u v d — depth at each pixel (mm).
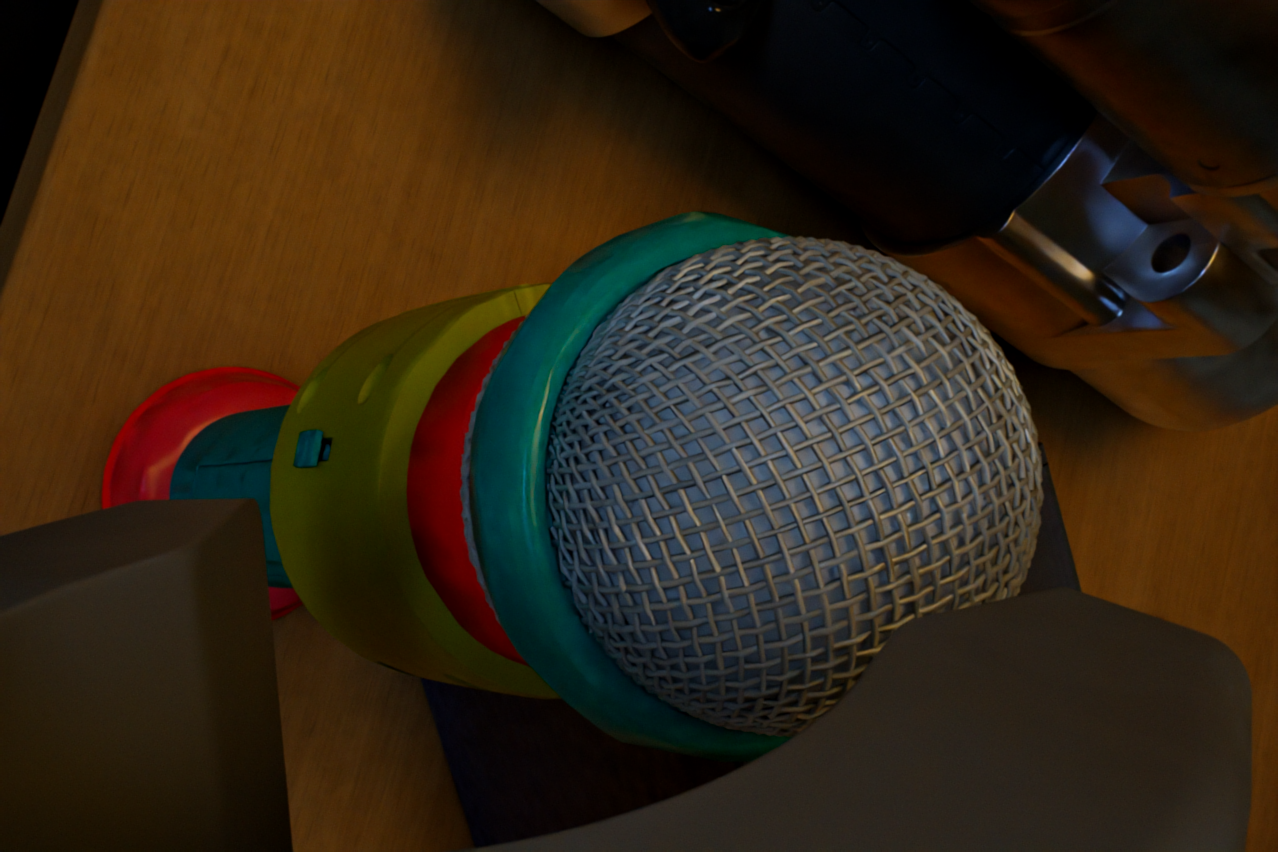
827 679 183
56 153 365
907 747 102
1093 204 415
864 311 183
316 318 395
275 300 389
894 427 179
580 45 435
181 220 378
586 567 188
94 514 156
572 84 433
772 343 180
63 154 365
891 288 191
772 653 182
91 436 366
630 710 200
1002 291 437
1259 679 570
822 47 384
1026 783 99
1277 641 575
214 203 382
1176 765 104
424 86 411
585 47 436
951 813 94
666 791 321
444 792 408
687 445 180
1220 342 413
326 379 264
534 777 368
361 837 397
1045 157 409
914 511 179
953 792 97
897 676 114
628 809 336
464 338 241
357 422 243
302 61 394
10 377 358
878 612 179
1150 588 542
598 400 188
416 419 237
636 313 192
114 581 132
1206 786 102
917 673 115
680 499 178
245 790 159
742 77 394
